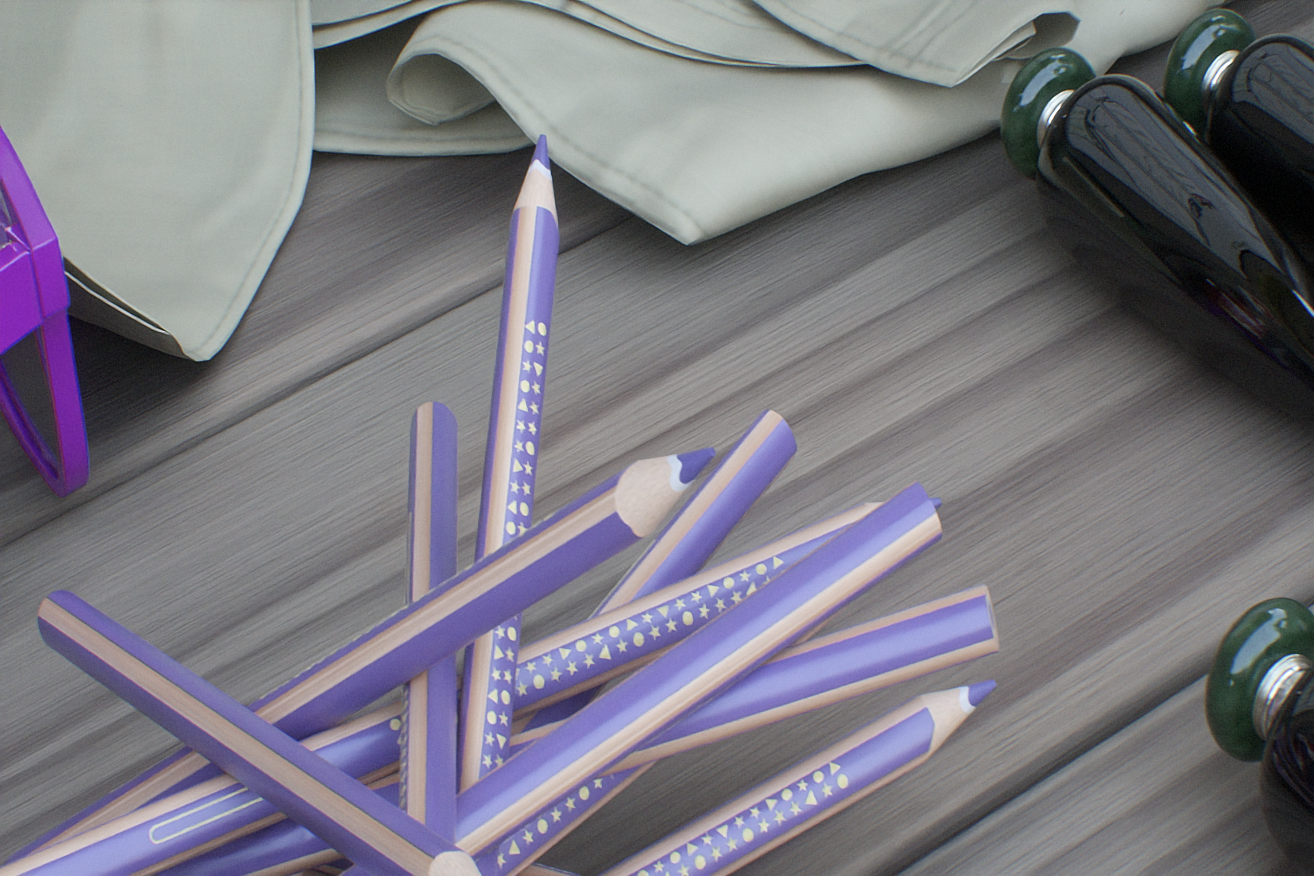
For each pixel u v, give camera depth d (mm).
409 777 367
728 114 527
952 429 481
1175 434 473
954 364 494
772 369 499
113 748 451
